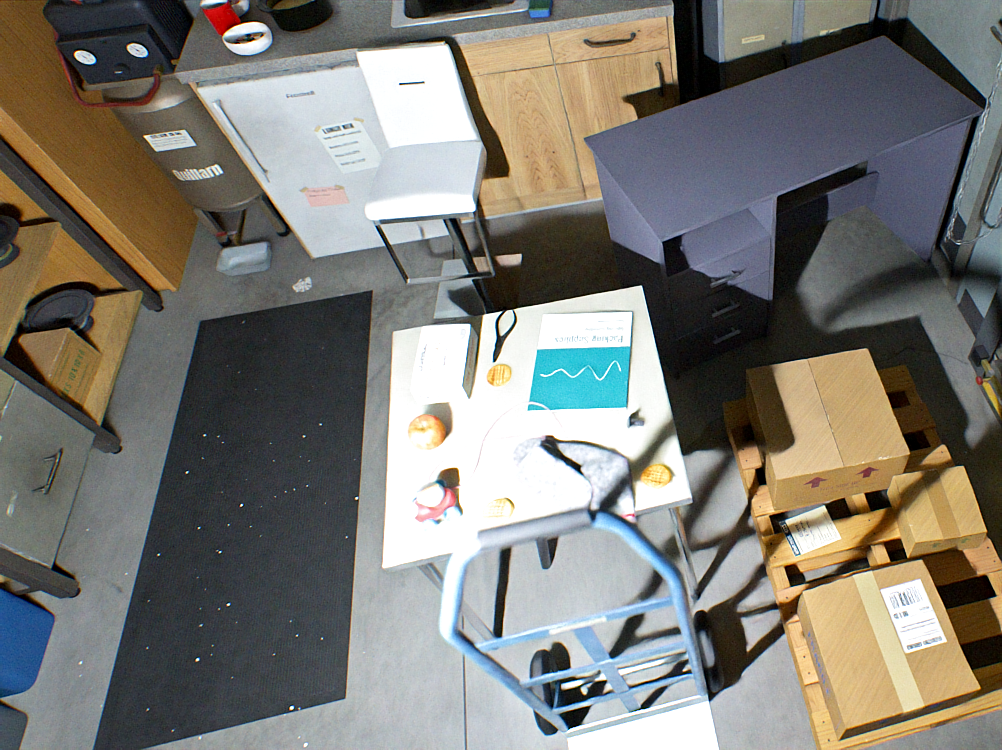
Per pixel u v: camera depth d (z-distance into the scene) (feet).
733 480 7.730
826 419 6.921
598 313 6.035
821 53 9.762
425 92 7.747
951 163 8.306
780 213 9.215
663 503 5.030
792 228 9.561
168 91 8.236
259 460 7.953
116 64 7.865
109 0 7.631
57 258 8.703
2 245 7.317
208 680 6.594
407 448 5.319
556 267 9.648
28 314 8.313
